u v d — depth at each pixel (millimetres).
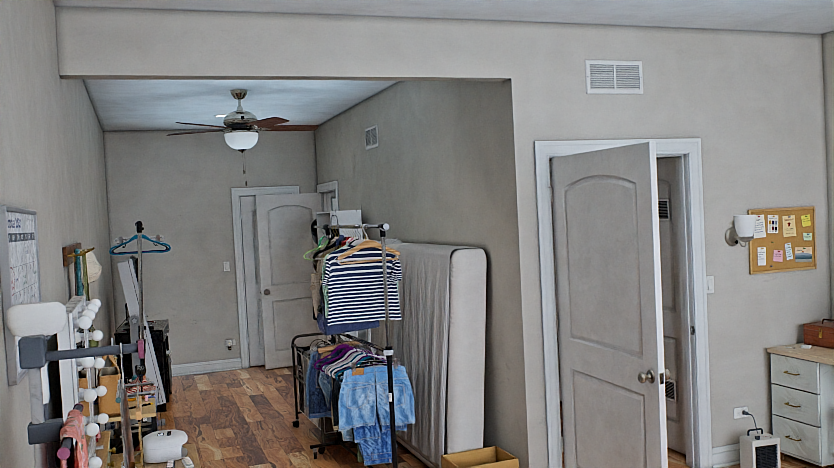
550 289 4642
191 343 9098
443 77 4412
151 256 8936
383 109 6891
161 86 6101
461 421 4919
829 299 5387
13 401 1946
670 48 4914
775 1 4351
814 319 5344
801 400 4905
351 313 5065
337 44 4204
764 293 5194
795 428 4963
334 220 7358
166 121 8224
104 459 3030
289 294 9239
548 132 4635
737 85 5093
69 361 2544
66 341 2540
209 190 9139
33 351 1603
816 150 5326
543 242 4618
